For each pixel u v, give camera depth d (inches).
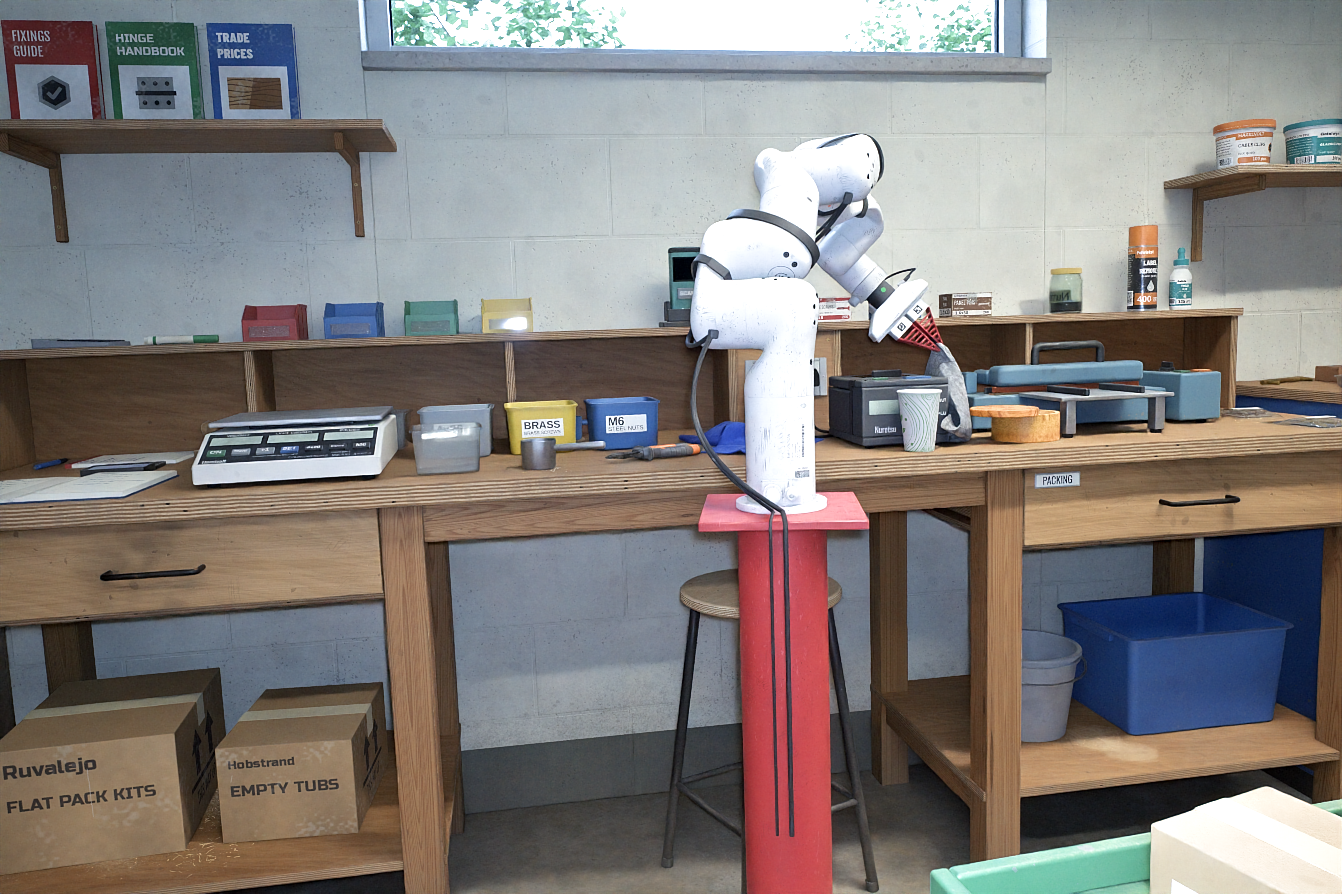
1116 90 96.30
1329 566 79.56
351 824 71.66
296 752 70.68
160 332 84.50
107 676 86.85
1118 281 98.53
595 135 88.65
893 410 73.27
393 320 87.53
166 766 69.24
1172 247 99.09
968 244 95.53
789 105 91.22
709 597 75.61
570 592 92.83
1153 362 99.43
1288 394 90.61
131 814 69.08
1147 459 72.31
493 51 90.75
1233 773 96.58
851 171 57.73
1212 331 95.53
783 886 54.56
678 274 87.34
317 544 64.35
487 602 91.65
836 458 69.13
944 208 94.74
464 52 84.96
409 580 65.65
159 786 69.28
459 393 88.55
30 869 68.04
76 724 71.33
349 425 70.51
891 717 94.21
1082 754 80.57
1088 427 82.59
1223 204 99.49
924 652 99.46
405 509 65.11
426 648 66.33
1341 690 79.03
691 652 80.24
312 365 86.22
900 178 93.71
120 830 69.03
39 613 62.02
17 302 82.43
